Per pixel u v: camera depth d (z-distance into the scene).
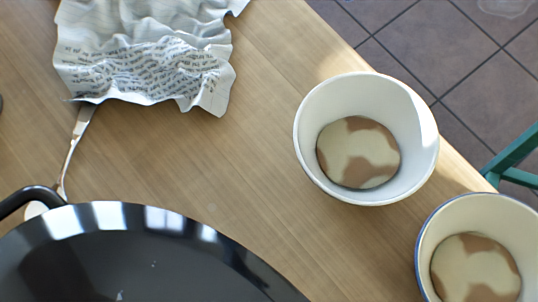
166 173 0.491
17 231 0.361
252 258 0.361
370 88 0.486
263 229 0.477
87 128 0.502
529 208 0.436
